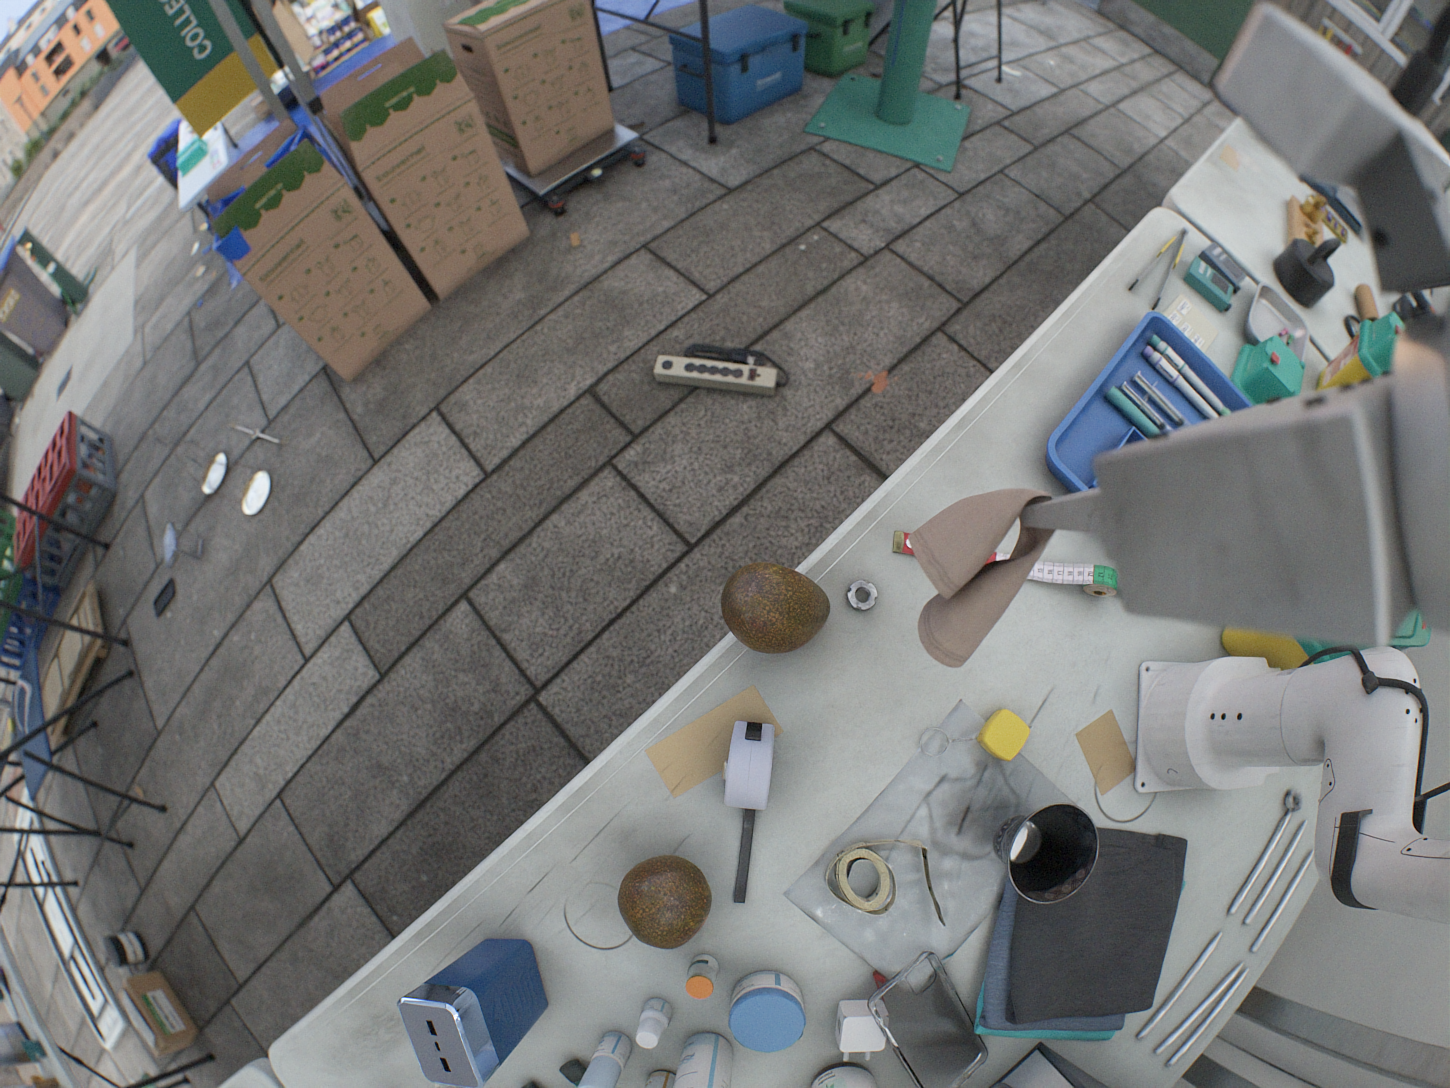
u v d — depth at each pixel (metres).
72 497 1.249
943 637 0.288
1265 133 0.059
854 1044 0.362
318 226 1.011
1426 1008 0.157
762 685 0.490
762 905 0.432
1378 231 0.060
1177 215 0.700
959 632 0.284
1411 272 0.057
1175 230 0.687
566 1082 0.366
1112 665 0.494
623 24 2.085
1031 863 0.424
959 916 0.426
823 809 0.458
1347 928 0.374
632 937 0.420
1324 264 0.609
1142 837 0.440
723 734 0.476
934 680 0.492
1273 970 0.441
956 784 0.463
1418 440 0.058
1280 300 0.629
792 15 1.692
